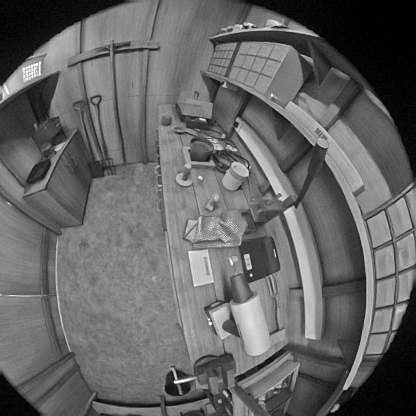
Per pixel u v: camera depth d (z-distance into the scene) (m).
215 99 0.914
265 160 0.573
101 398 0.442
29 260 0.580
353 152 0.137
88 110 0.715
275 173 0.530
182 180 0.558
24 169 0.463
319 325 0.266
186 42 0.311
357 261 0.181
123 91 0.701
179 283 0.423
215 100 0.920
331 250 0.307
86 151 1.166
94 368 0.670
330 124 0.174
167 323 1.089
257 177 0.715
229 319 0.332
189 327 0.372
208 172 0.627
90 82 0.456
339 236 0.270
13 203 0.389
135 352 0.897
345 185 0.134
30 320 0.366
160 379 0.801
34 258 0.654
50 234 0.952
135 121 1.083
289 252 0.540
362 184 0.094
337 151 0.138
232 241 0.506
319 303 0.303
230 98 0.711
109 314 0.998
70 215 0.994
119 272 1.175
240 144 0.796
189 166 0.488
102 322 0.945
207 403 0.564
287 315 0.438
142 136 1.271
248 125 0.631
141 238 1.342
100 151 1.272
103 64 0.339
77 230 1.207
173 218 0.501
